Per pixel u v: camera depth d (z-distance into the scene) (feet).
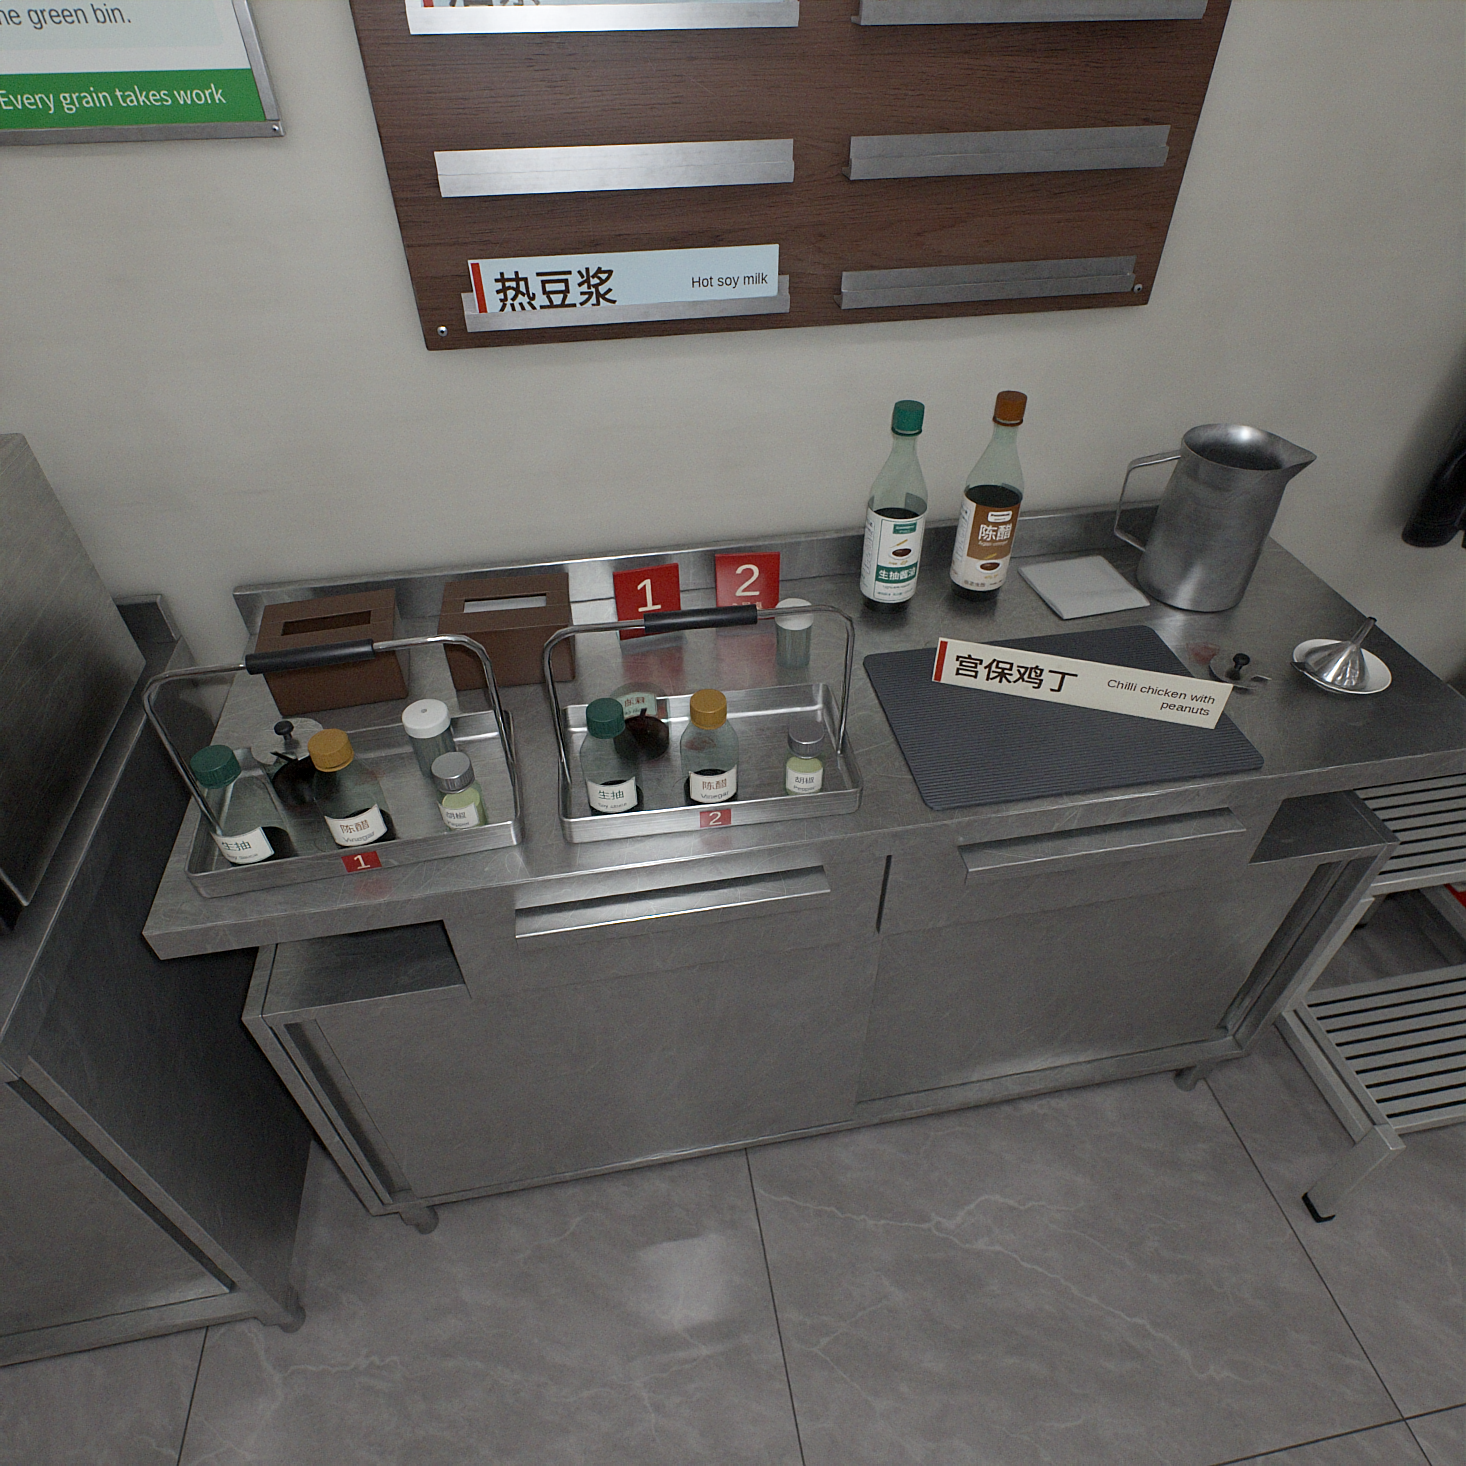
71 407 3.093
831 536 3.890
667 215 2.981
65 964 2.698
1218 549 3.616
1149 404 3.814
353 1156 3.884
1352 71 3.123
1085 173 3.124
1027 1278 4.489
